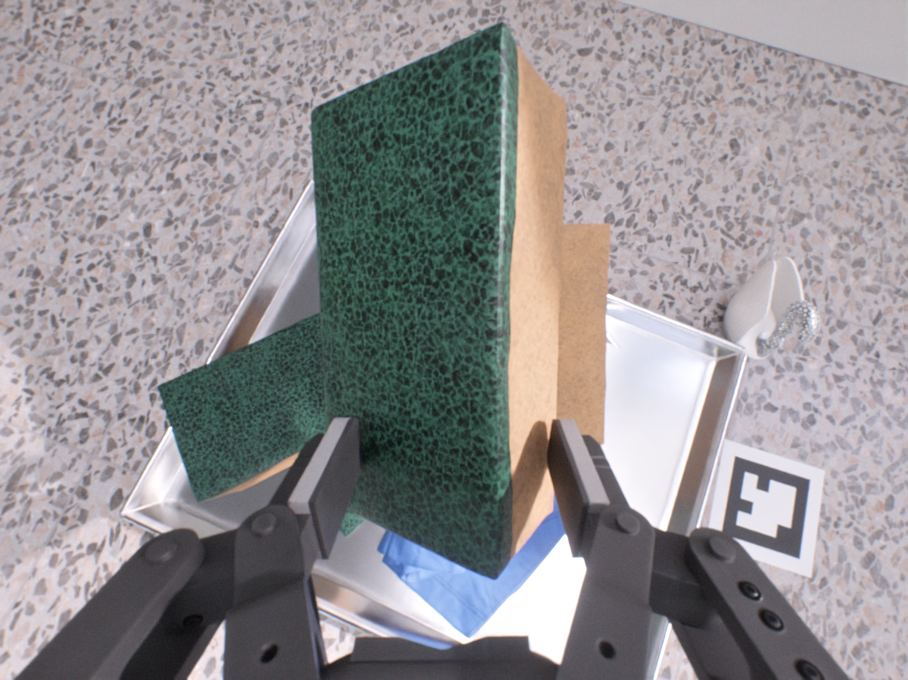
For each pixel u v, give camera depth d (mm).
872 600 295
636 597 69
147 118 370
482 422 100
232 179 358
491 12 401
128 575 71
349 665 60
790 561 300
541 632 287
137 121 369
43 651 60
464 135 93
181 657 75
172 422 220
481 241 94
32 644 281
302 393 226
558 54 392
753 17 379
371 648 63
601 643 59
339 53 388
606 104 381
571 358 238
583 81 386
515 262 102
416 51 390
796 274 281
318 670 57
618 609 63
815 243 354
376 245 115
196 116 371
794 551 301
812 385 328
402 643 63
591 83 385
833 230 357
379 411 122
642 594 70
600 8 404
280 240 321
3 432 310
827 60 392
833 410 324
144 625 65
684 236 353
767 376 329
